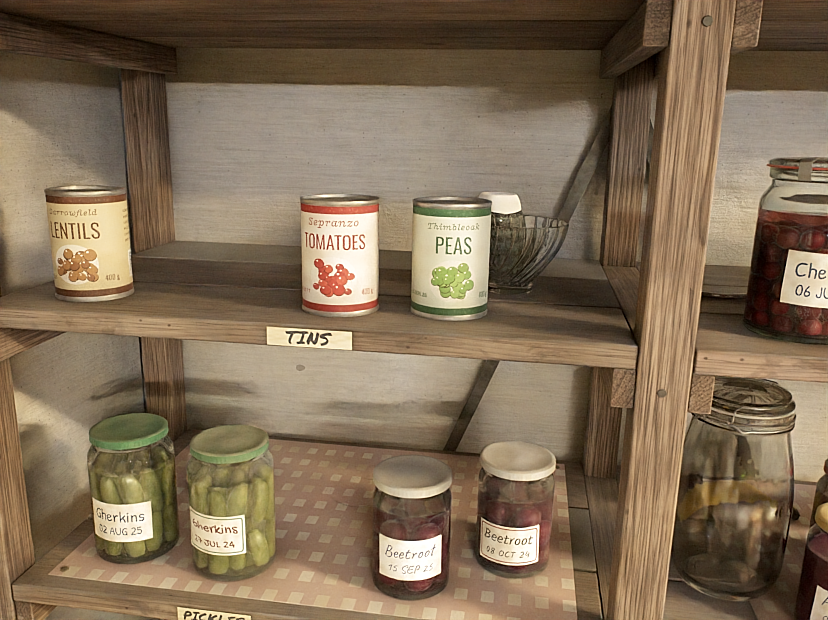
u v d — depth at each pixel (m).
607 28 0.753
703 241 0.598
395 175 1.078
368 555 0.862
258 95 1.079
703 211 0.593
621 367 0.638
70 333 1.024
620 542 0.677
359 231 0.690
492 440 1.156
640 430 0.646
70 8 0.688
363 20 0.736
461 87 1.033
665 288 0.612
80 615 1.085
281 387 1.191
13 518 0.798
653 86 0.995
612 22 0.709
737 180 1.007
